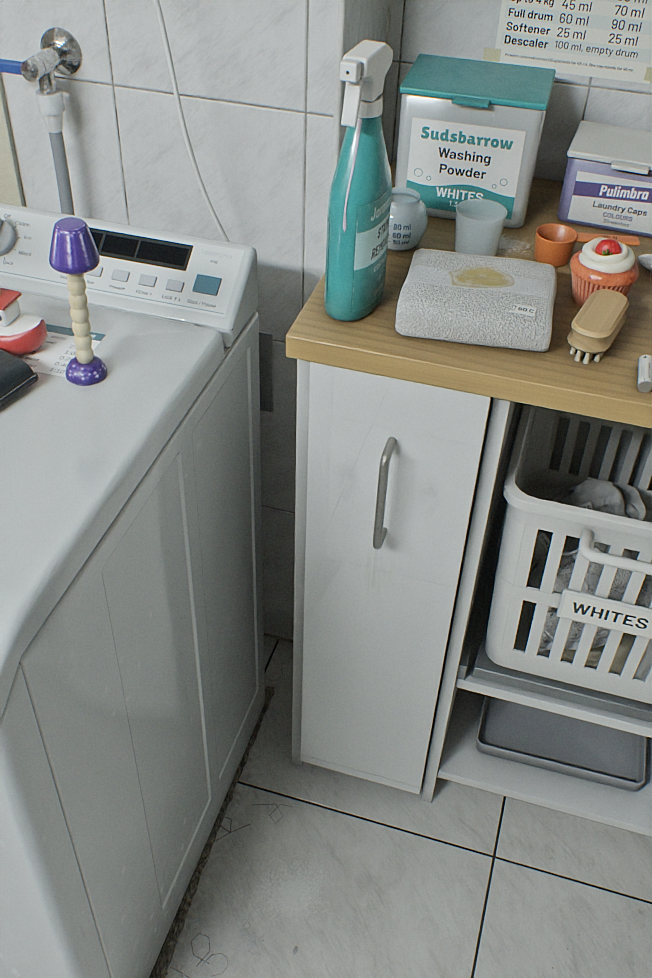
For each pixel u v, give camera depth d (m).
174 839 1.327
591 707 1.335
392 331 1.035
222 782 1.515
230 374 1.125
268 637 1.819
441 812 1.559
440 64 1.200
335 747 1.516
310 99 1.141
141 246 1.124
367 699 1.411
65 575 0.810
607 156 1.165
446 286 1.033
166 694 1.154
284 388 1.432
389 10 1.259
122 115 1.226
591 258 1.045
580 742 1.557
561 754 1.539
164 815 1.256
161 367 1.005
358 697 1.414
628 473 1.551
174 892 1.378
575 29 1.208
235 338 1.106
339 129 1.155
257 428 1.274
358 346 1.011
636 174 1.166
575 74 1.241
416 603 1.248
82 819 0.970
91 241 0.886
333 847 1.510
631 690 1.291
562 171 1.328
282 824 1.536
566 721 1.586
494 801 1.577
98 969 1.123
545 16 1.209
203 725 1.339
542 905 1.450
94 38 1.172
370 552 1.213
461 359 0.999
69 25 1.170
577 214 1.221
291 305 1.334
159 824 1.243
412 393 1.038
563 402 0.975
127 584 0.957
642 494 1.568
